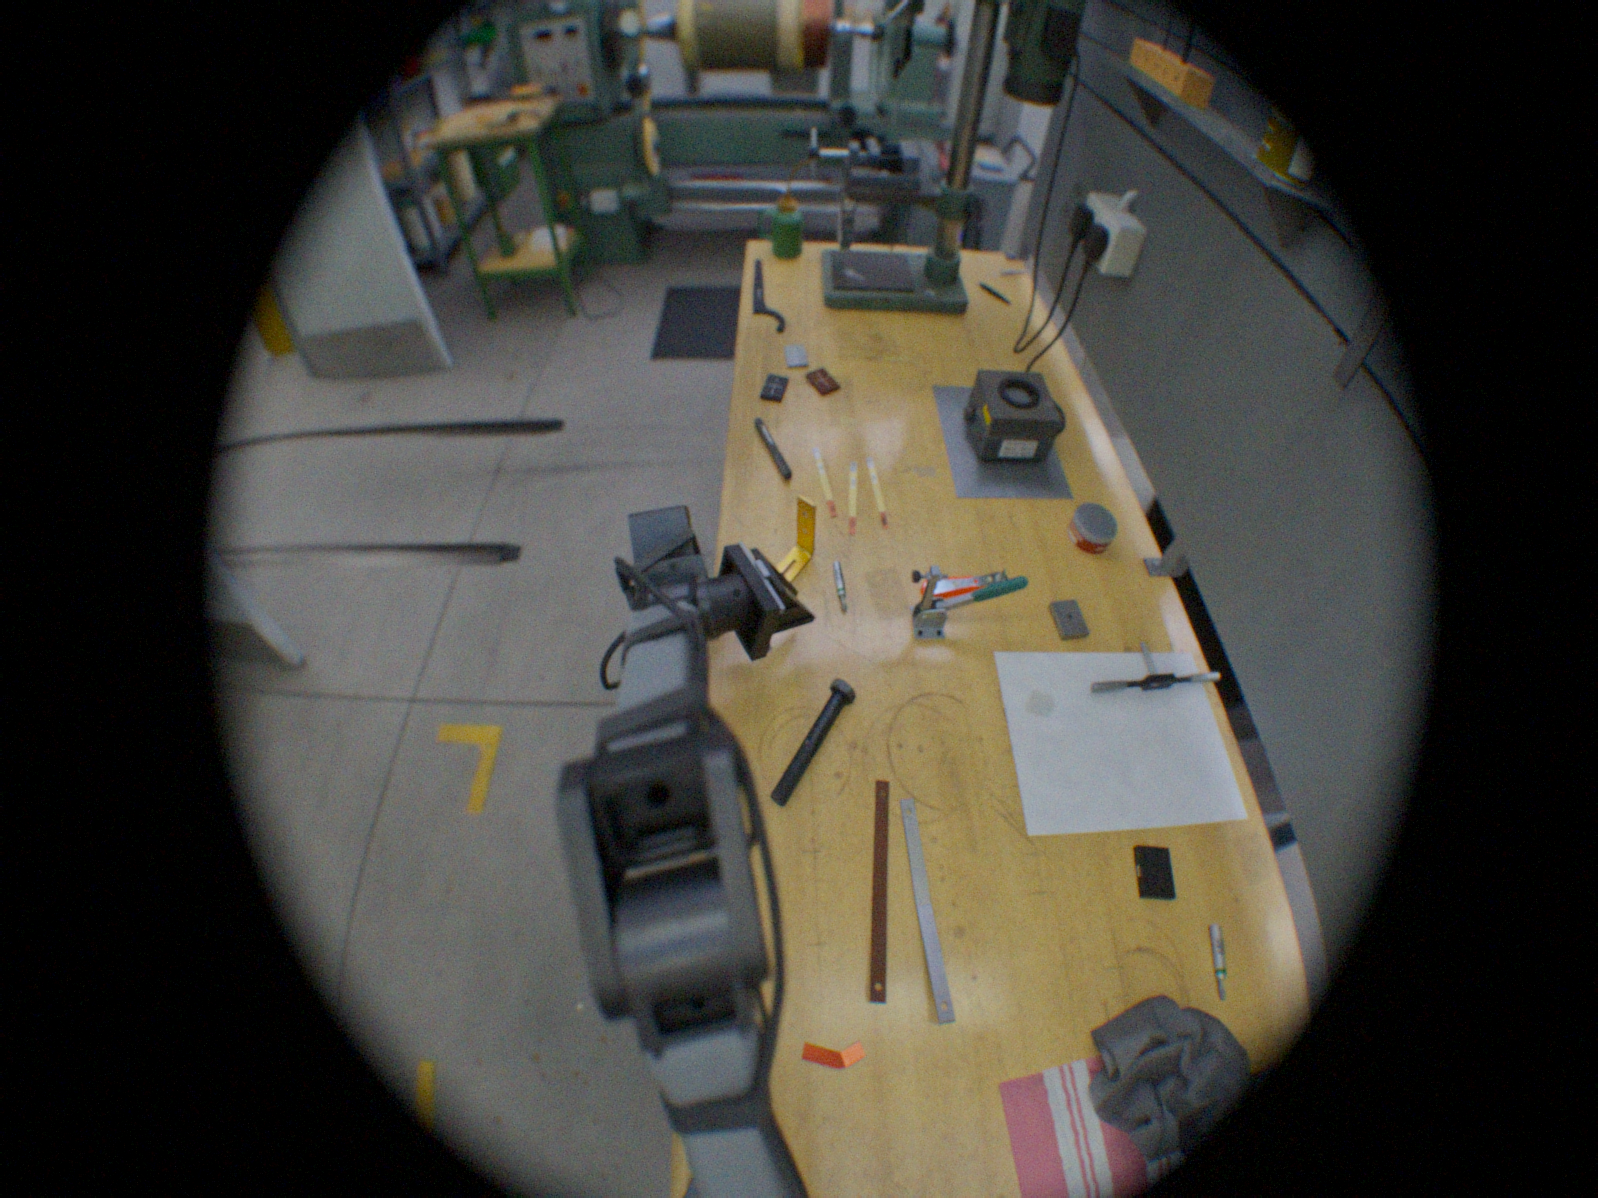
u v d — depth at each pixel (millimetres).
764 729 646
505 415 2214
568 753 1475
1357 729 472
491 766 1438
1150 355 823
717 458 2121
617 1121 1038
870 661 702
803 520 745
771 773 619
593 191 2620
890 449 920
